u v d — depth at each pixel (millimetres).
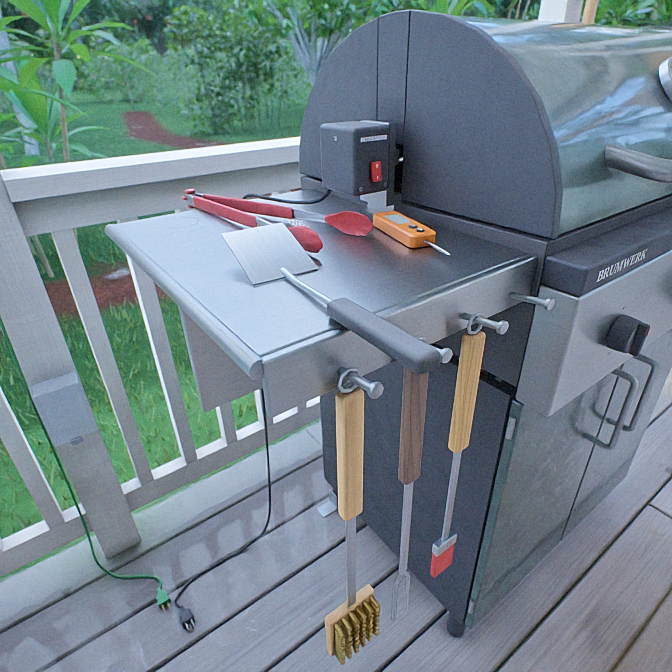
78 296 919
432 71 551
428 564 967
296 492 1360
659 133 603
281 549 1198
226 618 1051
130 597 1097
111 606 1079
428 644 991
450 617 985
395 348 312
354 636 560
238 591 1103
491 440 693
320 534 1234
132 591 1110
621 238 553
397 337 319
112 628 1046
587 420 831
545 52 527
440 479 833
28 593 1112
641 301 615
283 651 987
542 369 560
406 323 416
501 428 668
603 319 557
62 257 875
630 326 568
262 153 988
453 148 562
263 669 959
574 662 955
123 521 1170
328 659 971
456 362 711
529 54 507
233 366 601
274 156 1008
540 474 791
